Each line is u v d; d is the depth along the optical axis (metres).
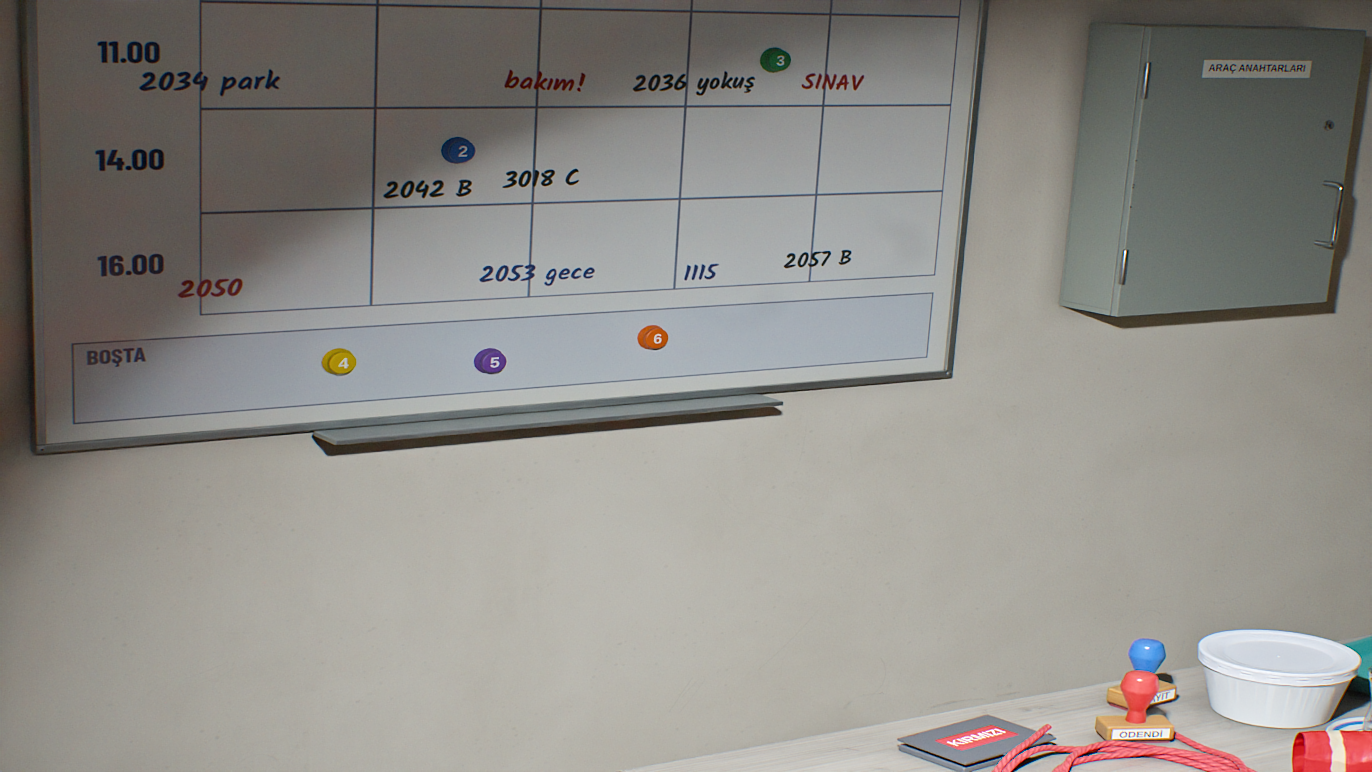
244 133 2.532
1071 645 3.473
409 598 2.829
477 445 2.819
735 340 2.965
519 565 2.901
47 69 2.398
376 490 2.762
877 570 3.223
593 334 2.848
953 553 3.291
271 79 2.531
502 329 2.777
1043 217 3.201
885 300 3.078
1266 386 3.540
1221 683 2.095
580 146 2.762
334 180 2.605
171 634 2.671
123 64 2.439
